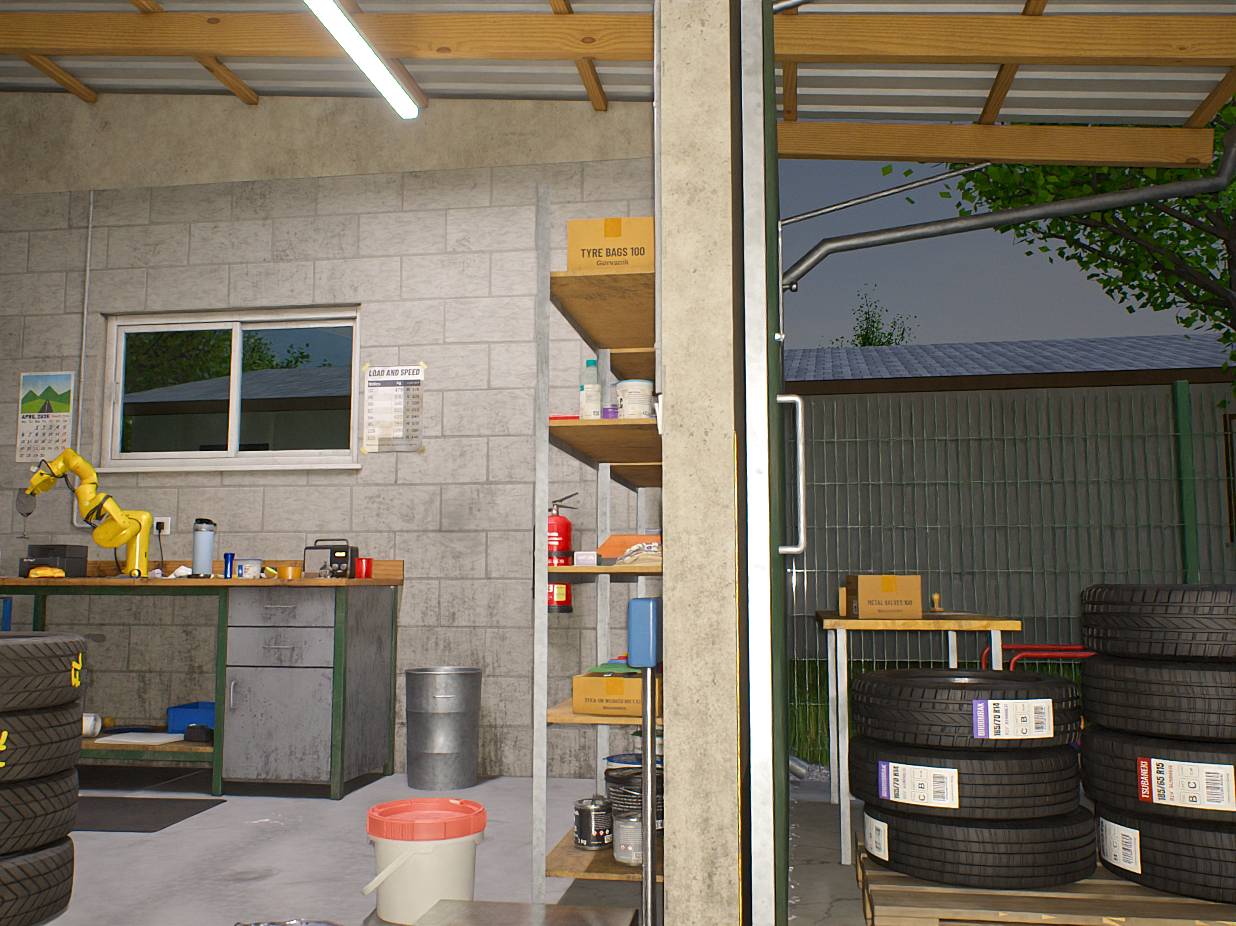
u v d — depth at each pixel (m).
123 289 5.729
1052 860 2.718
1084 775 2.897
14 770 2.878
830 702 4.580
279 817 4.256
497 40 4.528
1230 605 2.636
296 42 4.669
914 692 2.809
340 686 4.634
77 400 5.705
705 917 2.250
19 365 5.777
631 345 4.051
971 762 2.720
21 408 5.741
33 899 2.882
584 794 4.724
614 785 3.389
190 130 5.766
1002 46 4.204
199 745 4.757
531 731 5.158
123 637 5.525
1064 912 2.548
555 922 2.681
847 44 4.298
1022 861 2.703
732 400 2.354
